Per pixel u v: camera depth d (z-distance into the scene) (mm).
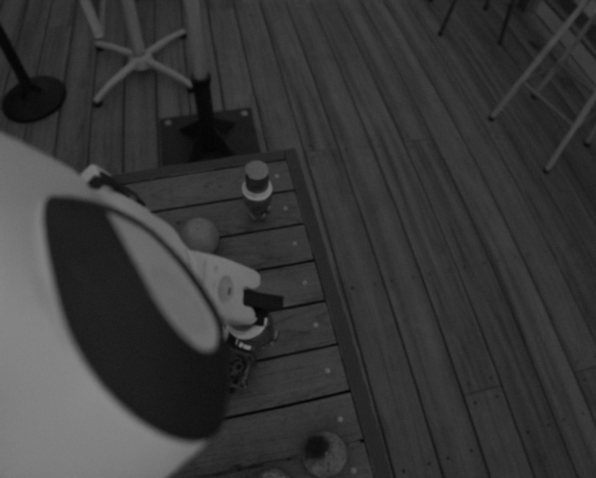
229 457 564
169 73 1908
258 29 2206
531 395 1356
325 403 609
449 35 2313
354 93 2000
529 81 2172
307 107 1932
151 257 171
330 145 1827
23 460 120
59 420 119
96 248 145
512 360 1413
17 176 158
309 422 594
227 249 720
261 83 1993
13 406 120
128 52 1952
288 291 691
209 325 174
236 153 1762
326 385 622
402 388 1350
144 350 131
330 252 1576
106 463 126
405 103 1993
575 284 1576
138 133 1797
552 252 1643
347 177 1751
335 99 1970
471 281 1554
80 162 1704
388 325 1452
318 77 2039
